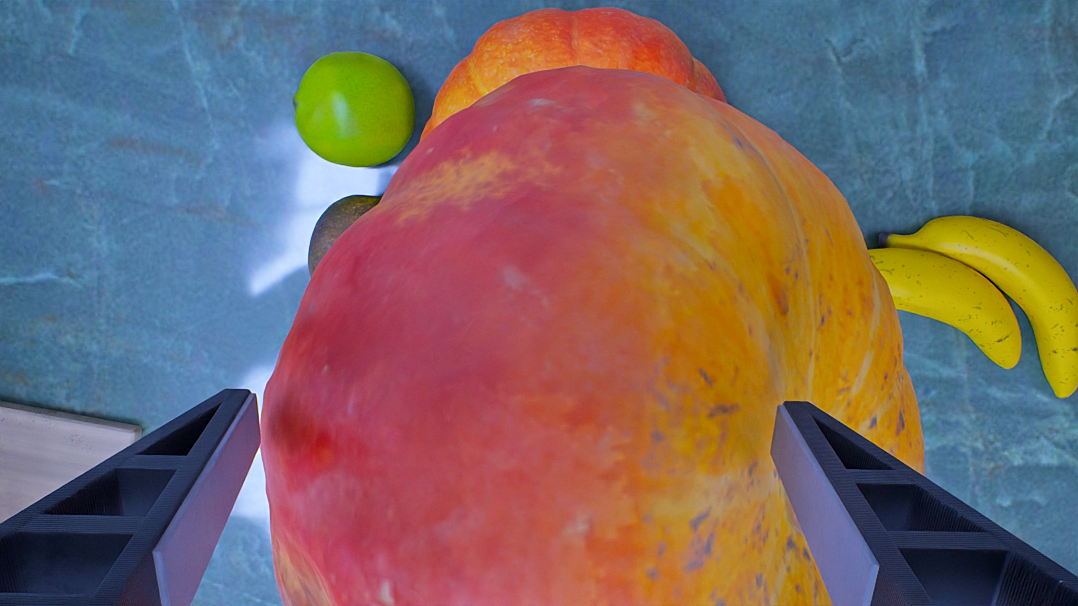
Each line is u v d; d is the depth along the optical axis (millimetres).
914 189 579
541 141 164
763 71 569
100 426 582
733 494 147
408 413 134
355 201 516
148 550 108
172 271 583
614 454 132
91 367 591
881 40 567
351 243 162
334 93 504
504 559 129
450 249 147
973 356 593
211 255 582
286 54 567
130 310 587
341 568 136
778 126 574
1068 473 604
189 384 593
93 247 581
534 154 163
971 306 545
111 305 586
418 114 572
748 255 164
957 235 556
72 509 119
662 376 139
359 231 163
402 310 143
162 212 579
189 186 577
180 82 568
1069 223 583
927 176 578
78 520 113
